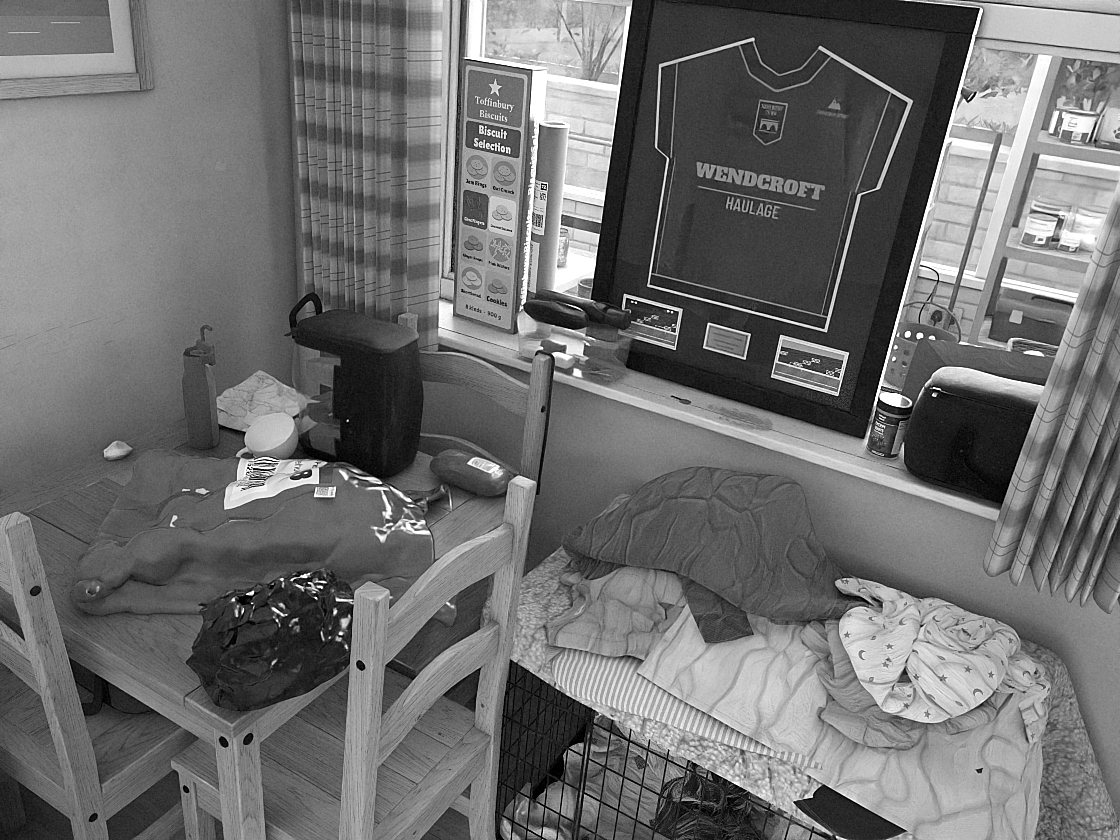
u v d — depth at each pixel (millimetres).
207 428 2028
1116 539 1675
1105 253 1486
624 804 2188
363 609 1250
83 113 1954
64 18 1852
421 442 2269
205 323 2392
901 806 1452
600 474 2321
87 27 1896
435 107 2117
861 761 1514
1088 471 1674
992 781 1500
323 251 2367
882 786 1478
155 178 2145
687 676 1638
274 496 1668
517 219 2294
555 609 1830
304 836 1542
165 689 1408
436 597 1408
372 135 2173
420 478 2019
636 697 1632
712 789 2156
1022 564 1718
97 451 2223
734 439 2099
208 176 2269
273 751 1696
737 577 1756
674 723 1594
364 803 1408
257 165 2389
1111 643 1831
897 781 1483
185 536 1566
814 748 1526
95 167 2011
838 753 1524
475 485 1961
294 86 2227
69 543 1702
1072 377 1614
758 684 1601
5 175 1853
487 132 2259
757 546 1794
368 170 2198
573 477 2367
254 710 1357
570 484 2379
